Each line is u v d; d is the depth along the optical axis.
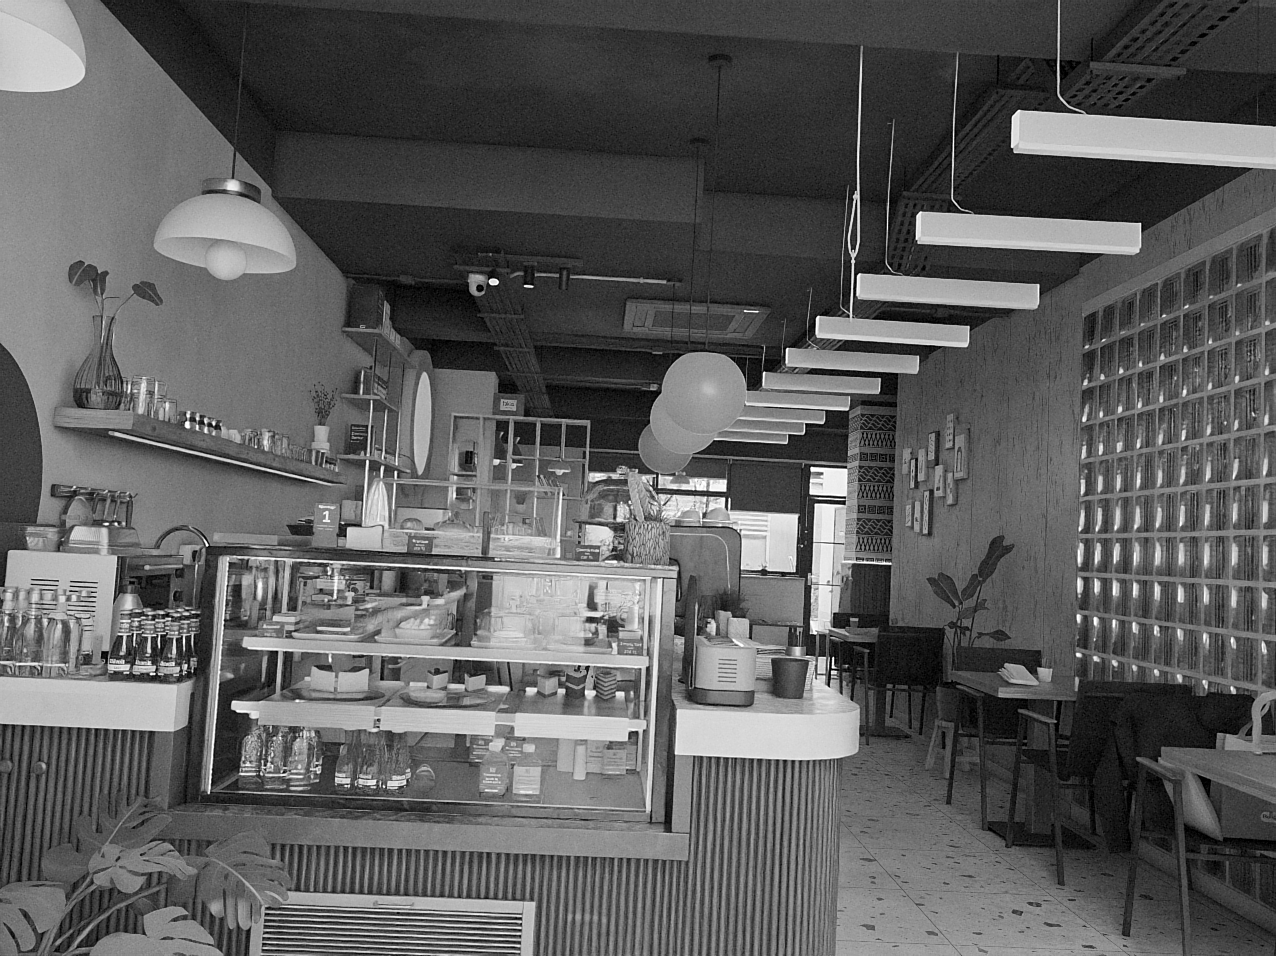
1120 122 2.969
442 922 2.653
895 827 5.300
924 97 4.577
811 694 3.107
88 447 3.566
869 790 6.124
